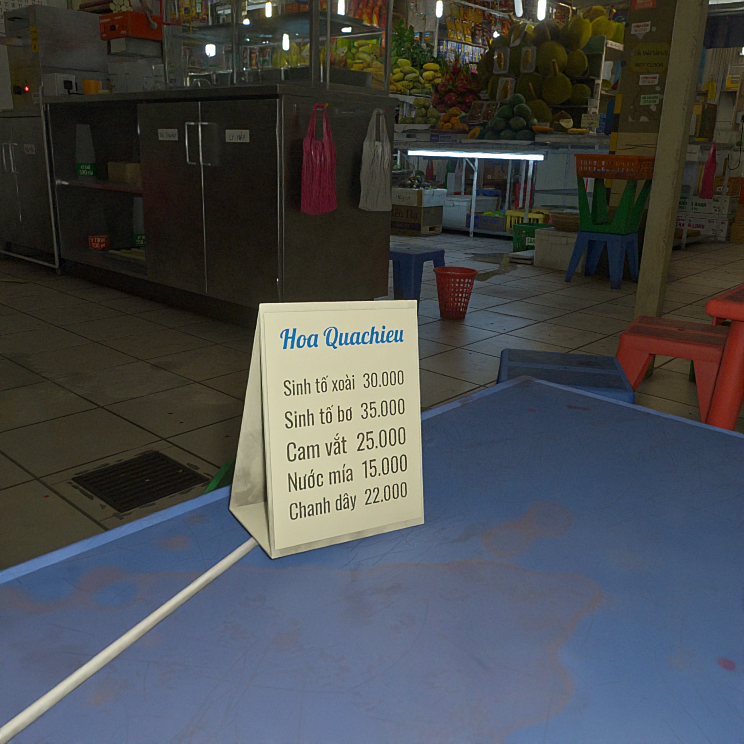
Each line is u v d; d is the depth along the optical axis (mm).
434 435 582
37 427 1719
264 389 382
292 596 369
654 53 3713
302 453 396
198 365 2238
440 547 418
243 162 2437
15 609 351
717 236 5954
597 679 317
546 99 5367
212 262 2673
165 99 2725
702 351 1650
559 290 3652
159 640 333
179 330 2649
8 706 291
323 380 401
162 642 331
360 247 2698
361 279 2742
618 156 3560
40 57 3324
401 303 429
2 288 3280
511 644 338
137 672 312
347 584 380
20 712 288
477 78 6126
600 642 341
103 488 1432
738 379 1210
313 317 396
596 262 4075
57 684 303
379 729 286
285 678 312
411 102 7104
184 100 2755
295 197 2403
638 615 362
